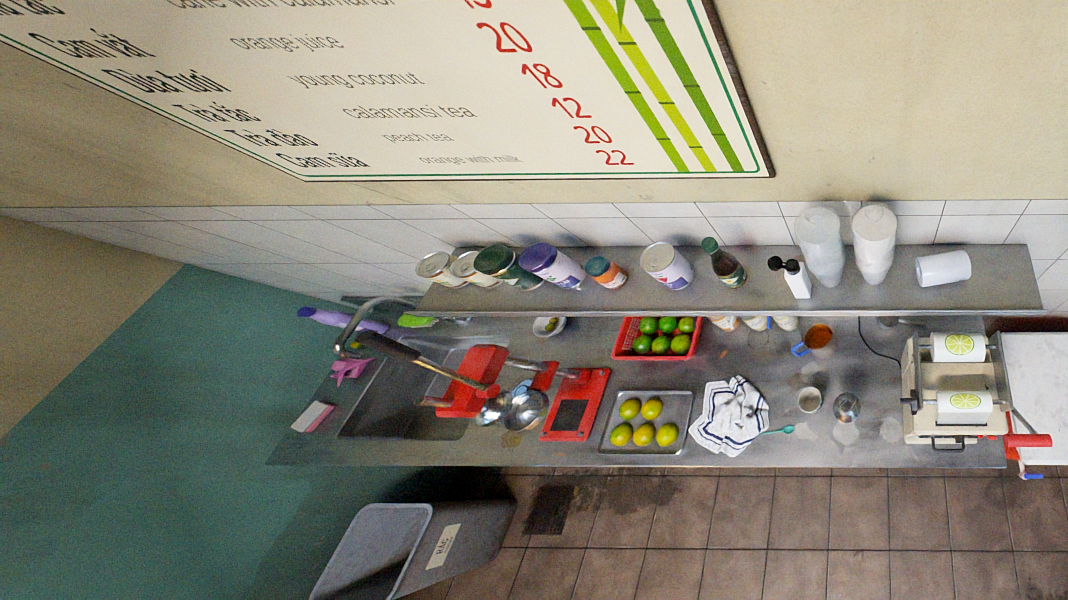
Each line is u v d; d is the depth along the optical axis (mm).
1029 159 720
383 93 568
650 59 517
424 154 688
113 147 697
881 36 504
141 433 1075
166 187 806
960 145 687
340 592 1395
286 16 466
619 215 895
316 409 1269
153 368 1094
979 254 997
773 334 1403
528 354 1381
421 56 514
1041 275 1206
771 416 1259
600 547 1753
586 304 943
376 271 1191
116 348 1041
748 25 491
